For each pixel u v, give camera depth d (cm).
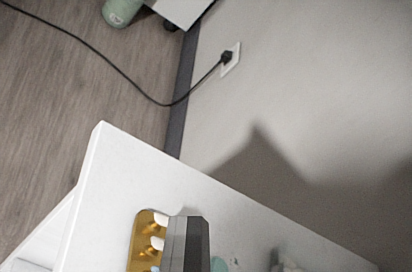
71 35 164.8
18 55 150.1
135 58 178.8
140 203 53.3
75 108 155.0
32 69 151.1
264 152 115.8
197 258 11.4
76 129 152.2
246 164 120.5
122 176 53.3
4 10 153.3
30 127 143.1
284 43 128.1
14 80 146.0
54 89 153.0
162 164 57.3
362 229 81.4
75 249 46.9
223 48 161.3
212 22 179.5
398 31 92.9
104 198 50.9
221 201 60.5
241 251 59.3
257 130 122.4
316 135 101.6
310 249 66.9
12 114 141.3
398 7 95.6
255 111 127.0
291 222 66.7
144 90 175.4
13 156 136.6
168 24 192.0
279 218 65.6
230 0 172.9
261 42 139.6
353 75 99.0
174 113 174.1
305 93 111.0
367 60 97.2
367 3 104.5
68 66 159.6
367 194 83.4
